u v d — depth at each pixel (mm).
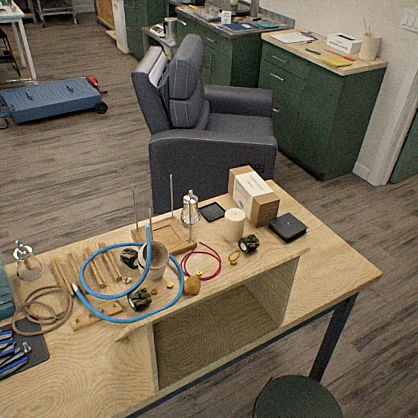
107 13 5990
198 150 2363
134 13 4693
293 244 1343
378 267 2460
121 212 2761
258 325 1086
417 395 1834
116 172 3141
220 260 1257
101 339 1031
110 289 1159
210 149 2352
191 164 2431
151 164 2455
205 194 2572
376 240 2654
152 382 913
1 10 3916
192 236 1351
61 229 2599
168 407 1741
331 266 1271
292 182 3143
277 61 3092
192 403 1759
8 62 4886
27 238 2520
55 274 1194
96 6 6333
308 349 1994
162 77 2444
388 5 2601
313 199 2980
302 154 3176
